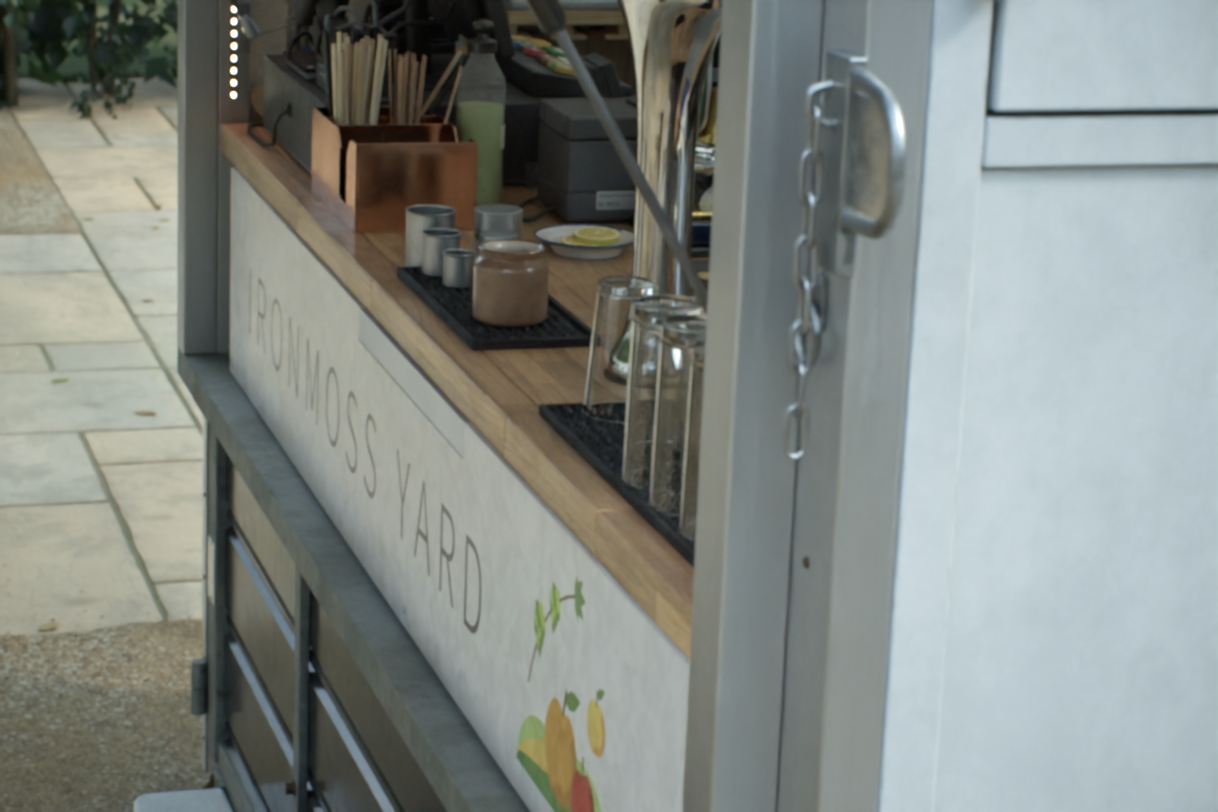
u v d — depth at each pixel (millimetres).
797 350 1880
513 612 2616
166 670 5813
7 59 11903
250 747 4059
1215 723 1985
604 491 2424
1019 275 1855
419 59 3792
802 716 1928
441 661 2886
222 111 4022
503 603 2648
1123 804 1981
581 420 2596
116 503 6864
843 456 1846
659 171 2718
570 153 3425
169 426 7498
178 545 6567
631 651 2280
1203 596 1956
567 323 2967
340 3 3875
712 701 1953
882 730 1908
